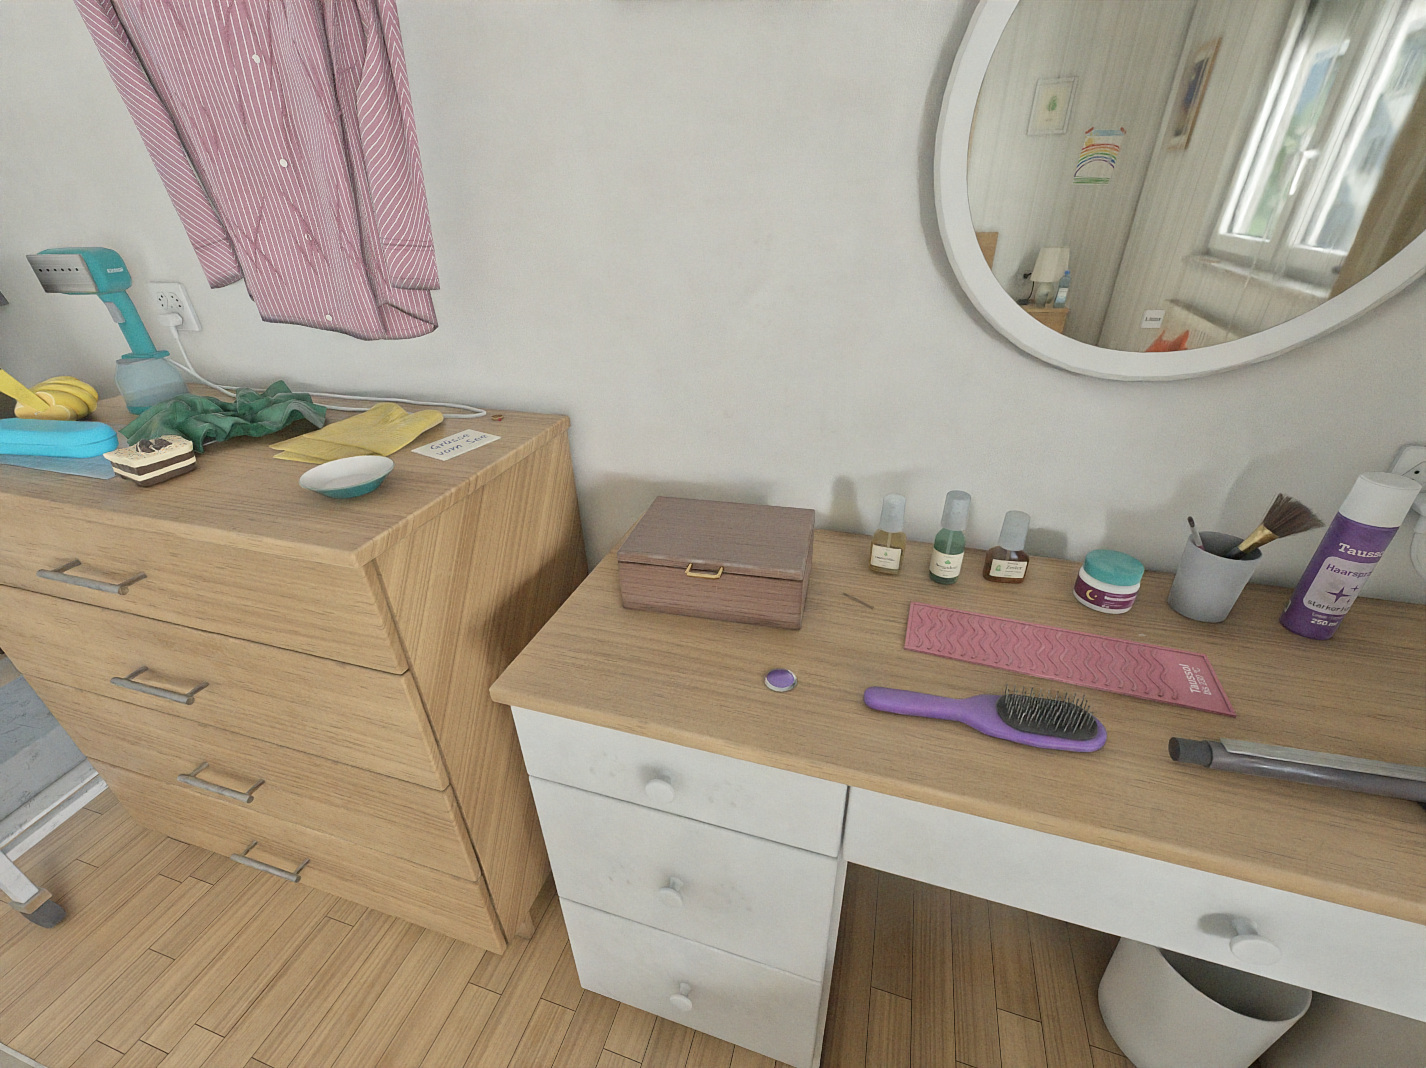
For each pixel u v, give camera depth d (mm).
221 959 1159
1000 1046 1013
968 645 737
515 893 1094
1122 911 582
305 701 859
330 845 1074
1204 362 724
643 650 745
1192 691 663
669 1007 977
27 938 1204
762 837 696
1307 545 813
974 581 858
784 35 721
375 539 681
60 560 873
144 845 1367
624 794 737
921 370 852
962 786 567
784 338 888
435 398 1131
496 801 997
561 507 1074
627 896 851
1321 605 716
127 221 1149
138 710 1041
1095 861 562
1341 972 538
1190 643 734
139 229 1150
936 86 702
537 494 996
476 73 843
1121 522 870
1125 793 558
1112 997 1014
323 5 749
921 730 626
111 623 919
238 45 809
